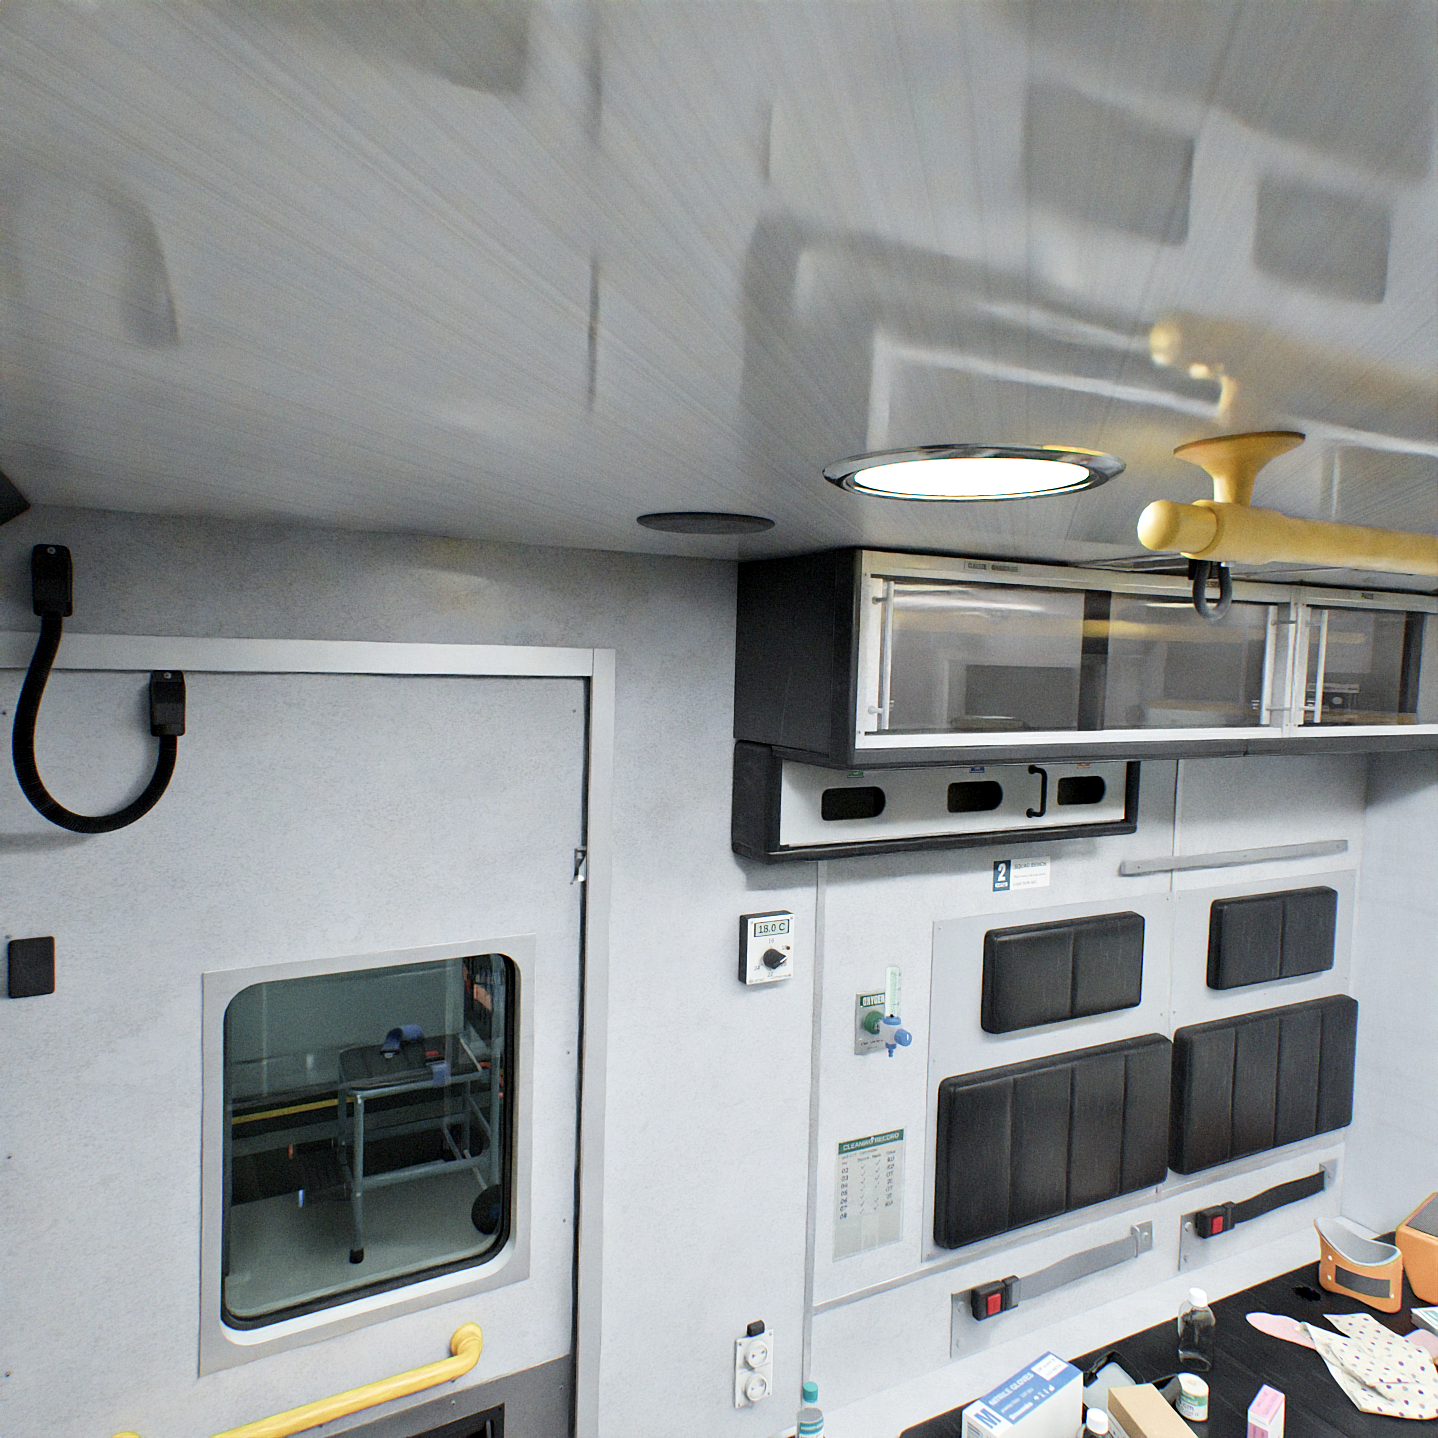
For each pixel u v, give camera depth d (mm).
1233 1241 2444
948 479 831
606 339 506
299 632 1373
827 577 1456
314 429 742
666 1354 1729
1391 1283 2158
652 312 464
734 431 706
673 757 1651
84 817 1225
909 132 302
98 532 1259
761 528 1187
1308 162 317
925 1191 1972
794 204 350
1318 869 2501
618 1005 1638
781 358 530
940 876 1939
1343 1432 1839
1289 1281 2264
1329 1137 2599
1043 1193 2066
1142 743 1694
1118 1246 2226
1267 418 639
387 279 433
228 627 1332
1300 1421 1853
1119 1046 2169
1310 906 2431
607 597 1577
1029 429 679
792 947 1753
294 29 262
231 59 276
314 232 387
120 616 1276
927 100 285
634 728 1615
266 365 575
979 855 1982
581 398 625
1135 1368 1915
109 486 1064
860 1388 1935
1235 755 1813
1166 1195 2313
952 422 664
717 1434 1789
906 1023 1925
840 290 430
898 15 248
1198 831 2283
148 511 1263
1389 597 2008
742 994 1748
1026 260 395
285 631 1364
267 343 533
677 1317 1734
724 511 1105
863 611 1422
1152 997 2244
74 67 284
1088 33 254
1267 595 1839
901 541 1348
